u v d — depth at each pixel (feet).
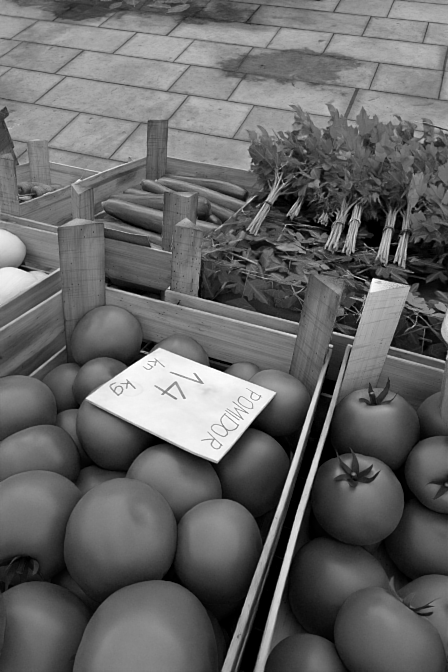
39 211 2.572
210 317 1.707
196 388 1.379
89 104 10.274
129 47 12.009
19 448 1.197
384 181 2.114
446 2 13.303
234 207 3.200
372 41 11.862
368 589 1.041
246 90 10.479
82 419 1.322
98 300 1.817
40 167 3.947
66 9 13.707
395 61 11.158
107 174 3.111
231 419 1.272
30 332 1.637
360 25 12.483
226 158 8.890
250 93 10.392
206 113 9.916
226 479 1.255
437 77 10.623
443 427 1.367
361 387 1.582
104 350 1.649
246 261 1.872
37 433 1.237
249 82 10.704
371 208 2.241
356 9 13.157
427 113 9.693
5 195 2.251
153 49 11.900
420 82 10.502
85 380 1.528
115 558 0.908
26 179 3.920
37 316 1.650
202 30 12.544
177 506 1.121
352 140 2.451
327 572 1.147
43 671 0.833
